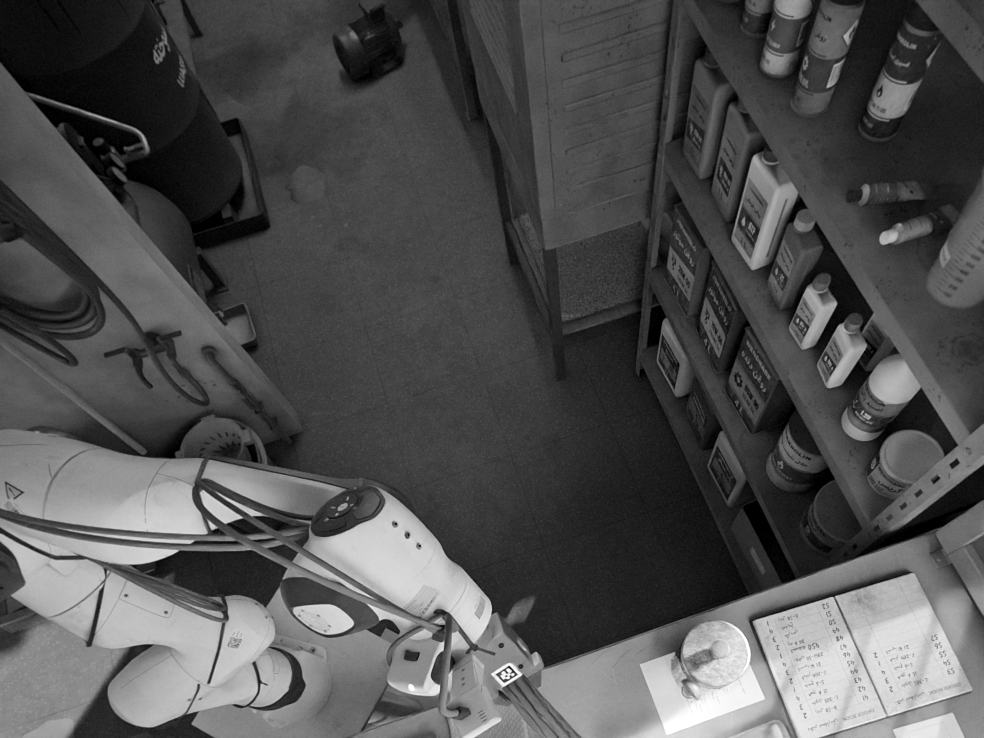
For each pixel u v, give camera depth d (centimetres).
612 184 157.8
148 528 56.1
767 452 160.7
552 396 227.9
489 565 208.4
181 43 273.4
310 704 117.2
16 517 47.5
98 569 74.1
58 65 195.4
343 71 289.8
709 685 84.9
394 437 226.2
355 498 51.1
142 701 84.3
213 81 292.3
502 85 151.9
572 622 200.7
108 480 54.3
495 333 238.3
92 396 182.8
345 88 286.2
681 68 136.6
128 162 225.8
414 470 221.4
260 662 100.7
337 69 290.5
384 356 237.8
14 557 60.4
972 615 99.7
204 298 220.9
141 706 84.5
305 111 282.9
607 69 130.8
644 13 124.1
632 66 131.9
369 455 224.4
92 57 197.0
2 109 116.2
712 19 110.6
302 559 54.0
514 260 247.8
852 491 115.2
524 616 202.2
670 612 199.9
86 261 146.7
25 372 168.5
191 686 86.4
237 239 260.9
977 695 95.8
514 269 247.7
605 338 234.8
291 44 297.6
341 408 231.5
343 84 287.1
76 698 201.7
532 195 160.4
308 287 250.7
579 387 228.5
